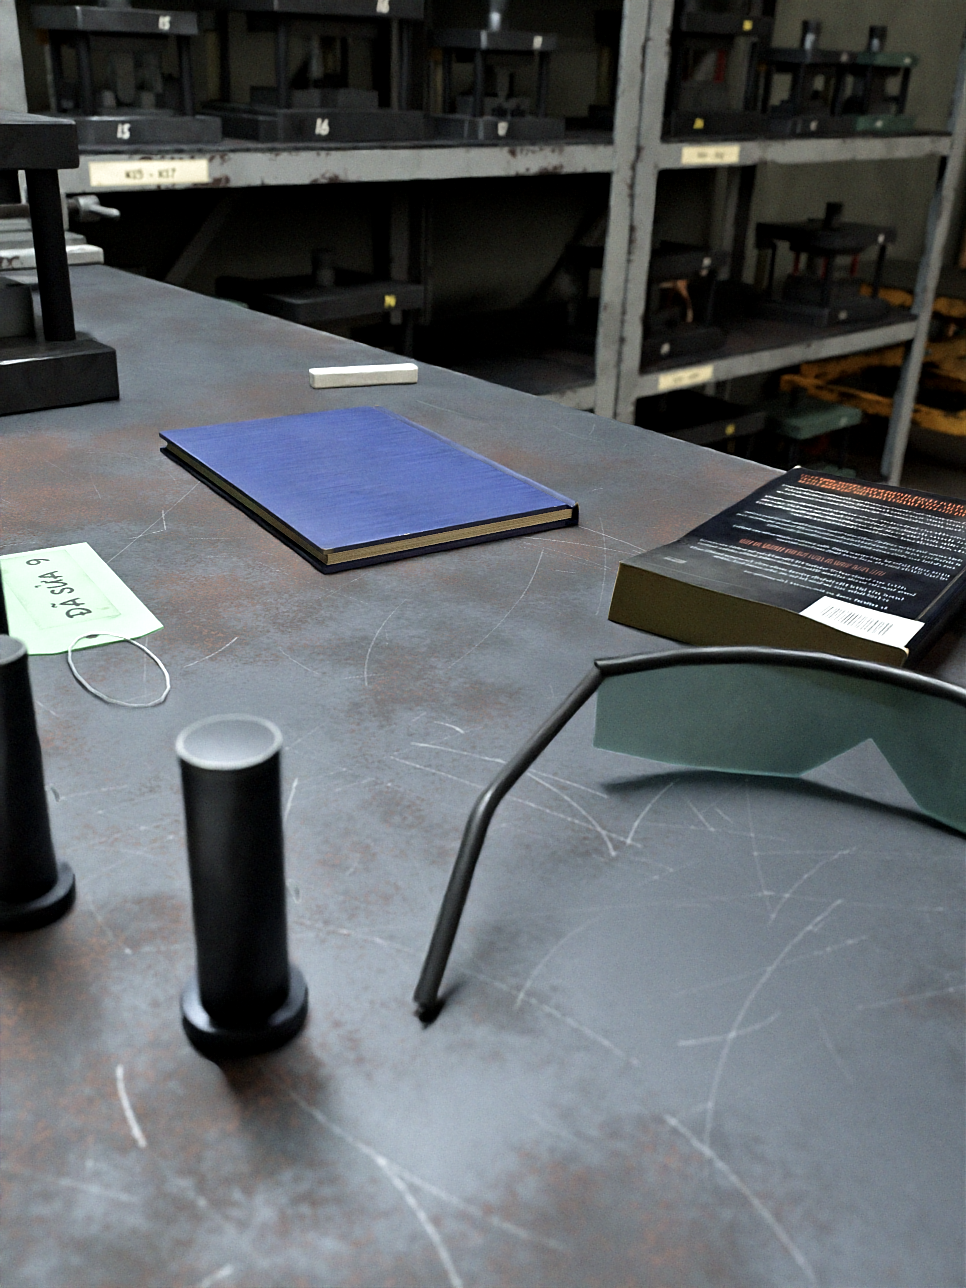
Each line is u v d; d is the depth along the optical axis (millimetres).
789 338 2634
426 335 2517
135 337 889
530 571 519
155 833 337
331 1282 218
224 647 442
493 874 327
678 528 573
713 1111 256
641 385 2315
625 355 2246
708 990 289
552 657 445
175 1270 219
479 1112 253
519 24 2657
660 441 703
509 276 2888
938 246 2854
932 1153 249
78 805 348
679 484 633
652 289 2430
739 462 672
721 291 3137
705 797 365
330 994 283
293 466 598
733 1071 267
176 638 447
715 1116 255
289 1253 222
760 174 3382
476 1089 259
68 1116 248
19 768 285
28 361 693
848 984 293
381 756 379
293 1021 269
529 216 2865
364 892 317
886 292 3338
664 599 460
